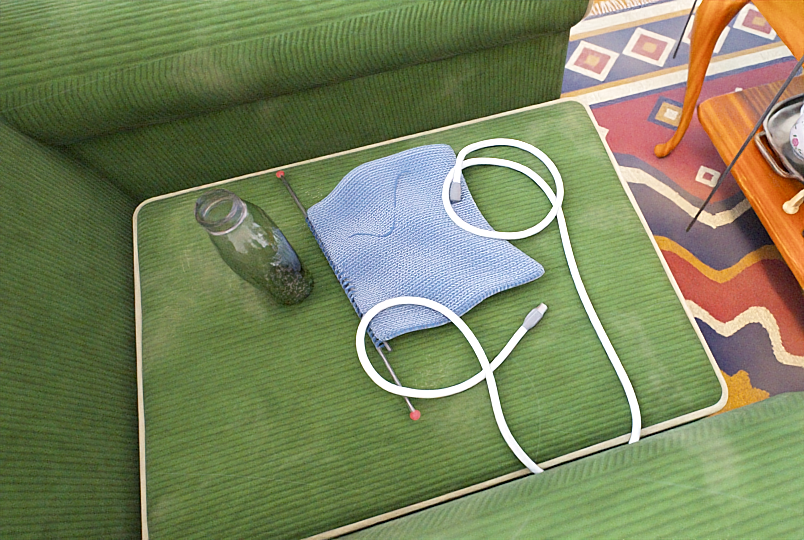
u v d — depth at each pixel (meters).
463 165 0.579
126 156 0.574
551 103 0.656
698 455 0.320
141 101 0.502
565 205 0.582
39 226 0.469
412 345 0.511
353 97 0.595
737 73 1.269
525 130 0.624
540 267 0.523
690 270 1.044
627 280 0.543
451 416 0.486
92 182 0.566
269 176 0.599
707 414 0.500
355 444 0.476
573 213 0.578
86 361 0.470
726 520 0.287
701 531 0.284
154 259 0.555
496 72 0.626
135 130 0.549
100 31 0.467
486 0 0.524
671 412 0.495
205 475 0.465
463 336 0.514
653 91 1.247
